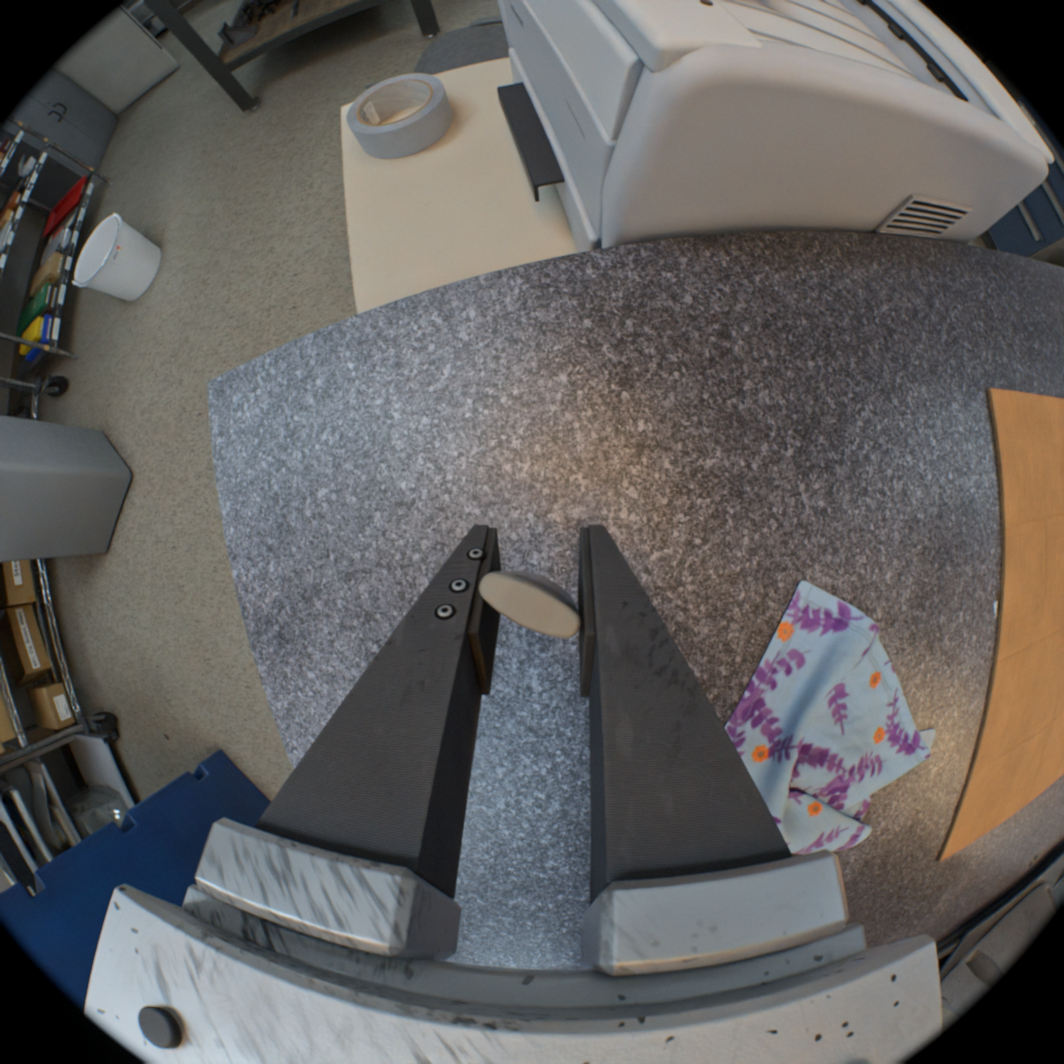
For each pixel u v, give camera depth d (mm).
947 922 208
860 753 210
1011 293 197
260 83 1177
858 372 219
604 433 235
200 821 931
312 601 252
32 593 1098
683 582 233
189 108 1221
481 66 358
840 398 221
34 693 1023
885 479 220
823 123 122
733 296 226
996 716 206
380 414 245
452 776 66
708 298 227
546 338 236
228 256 1188
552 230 358
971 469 211
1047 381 195
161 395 1221
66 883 415
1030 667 201
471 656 85
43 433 910
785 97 110
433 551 244
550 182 291
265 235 1173
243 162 1182
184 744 1253
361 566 248
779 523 227
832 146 137
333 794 52
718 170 169
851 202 186
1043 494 198
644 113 138
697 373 229
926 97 85
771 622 229
